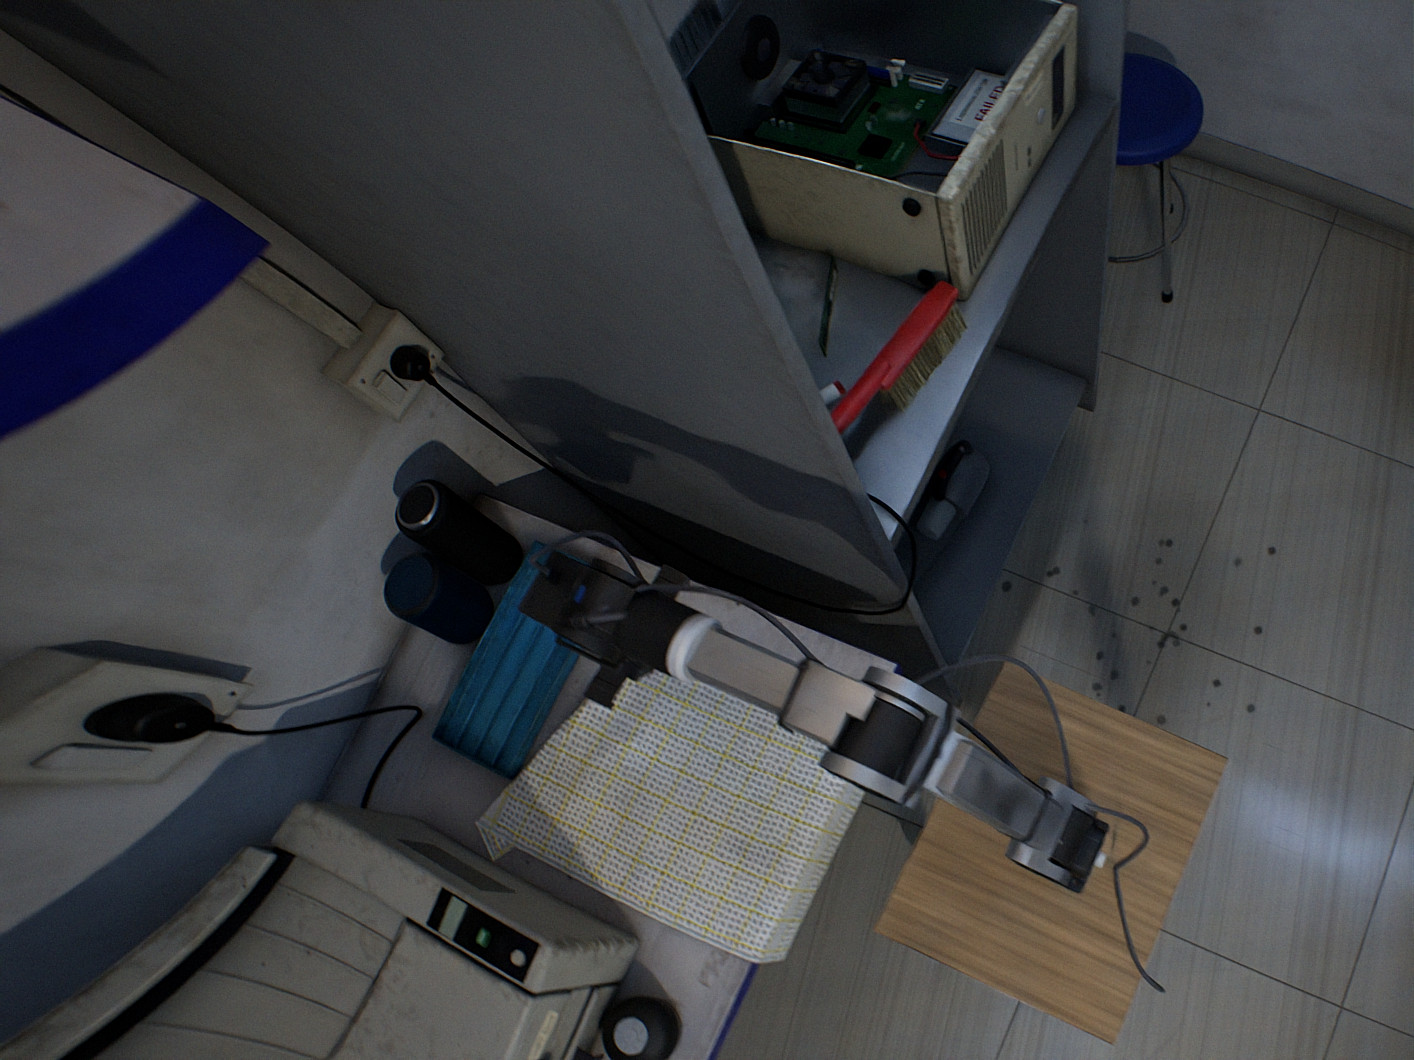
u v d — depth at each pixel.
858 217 1.035
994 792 0.747
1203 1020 1.715
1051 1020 1.714
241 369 0.813
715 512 1.161
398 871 0.831
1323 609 1.919
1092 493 1.983
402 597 0.980
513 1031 0.798
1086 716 1.071
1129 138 1.649
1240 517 1.970
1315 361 2.066
